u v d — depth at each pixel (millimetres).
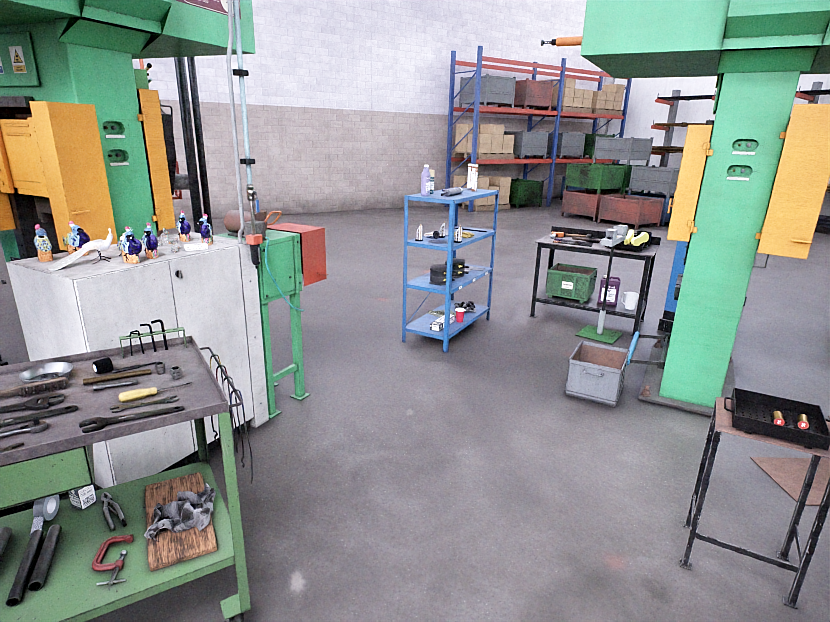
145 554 1740
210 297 2770
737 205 3215
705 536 2209
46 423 1481
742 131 3098
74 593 1587
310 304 5633
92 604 1553
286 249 3217
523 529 2483
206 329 2785
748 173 3171
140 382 1734
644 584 2194
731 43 2848
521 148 13170
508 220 11681
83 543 1778
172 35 2929
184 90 4618
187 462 2889
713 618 2046
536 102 12994
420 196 4238
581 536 2449
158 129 3161
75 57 2663
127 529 1845
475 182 4680
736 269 3315
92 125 2650
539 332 5005
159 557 1702
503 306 5743
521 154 13215
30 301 2389
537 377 4063
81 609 1536
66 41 2604
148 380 1749
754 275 7398
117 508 1923
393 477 2833
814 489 2820
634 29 3043
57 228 2669
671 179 11147
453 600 2094
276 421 3348
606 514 2598
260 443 3108
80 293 2175
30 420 1486
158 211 3243
